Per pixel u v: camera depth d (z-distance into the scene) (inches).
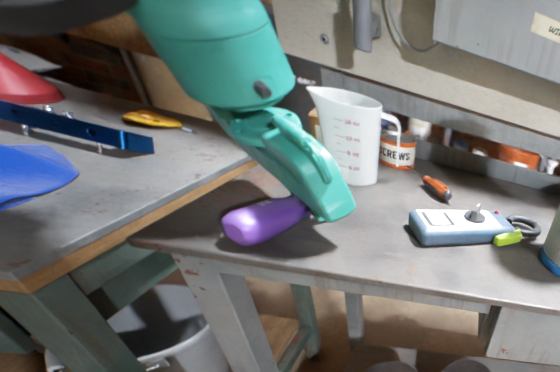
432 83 23.85
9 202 14.24
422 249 16.52
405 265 15.07
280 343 37.69
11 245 12.73
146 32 8.74
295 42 21.75
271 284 55.21
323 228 15.52
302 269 13.13
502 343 17.70
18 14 6.83
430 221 16.77
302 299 38.48
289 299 53.79
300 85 71.02
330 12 20.86
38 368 29.01
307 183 11.45
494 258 17.84
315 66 69.99
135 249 16.71
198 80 9.54
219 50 9.11
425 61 22.93
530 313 16.24
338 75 23.71
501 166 27.88
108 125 21.65
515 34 19.18
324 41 21.72
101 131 18.38
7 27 7.05
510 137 27.42
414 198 20.85
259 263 12.80
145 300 28.97
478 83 24.04
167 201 17.85
